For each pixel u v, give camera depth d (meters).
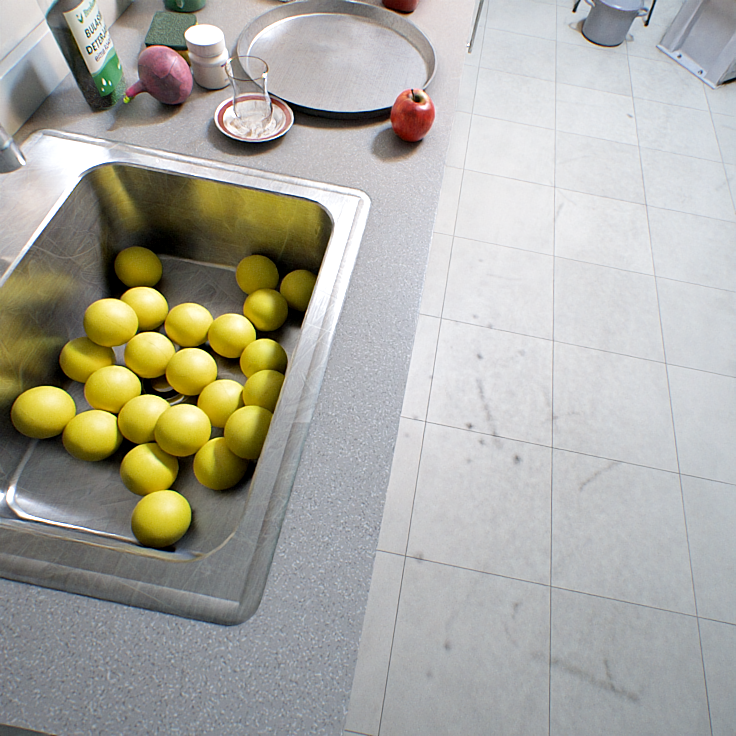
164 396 0.665
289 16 0.839
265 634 0.396
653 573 1.315
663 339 1.703
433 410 1.494
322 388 0.507
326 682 0.383
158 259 0.728
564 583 1.283
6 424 0.574
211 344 0.667
